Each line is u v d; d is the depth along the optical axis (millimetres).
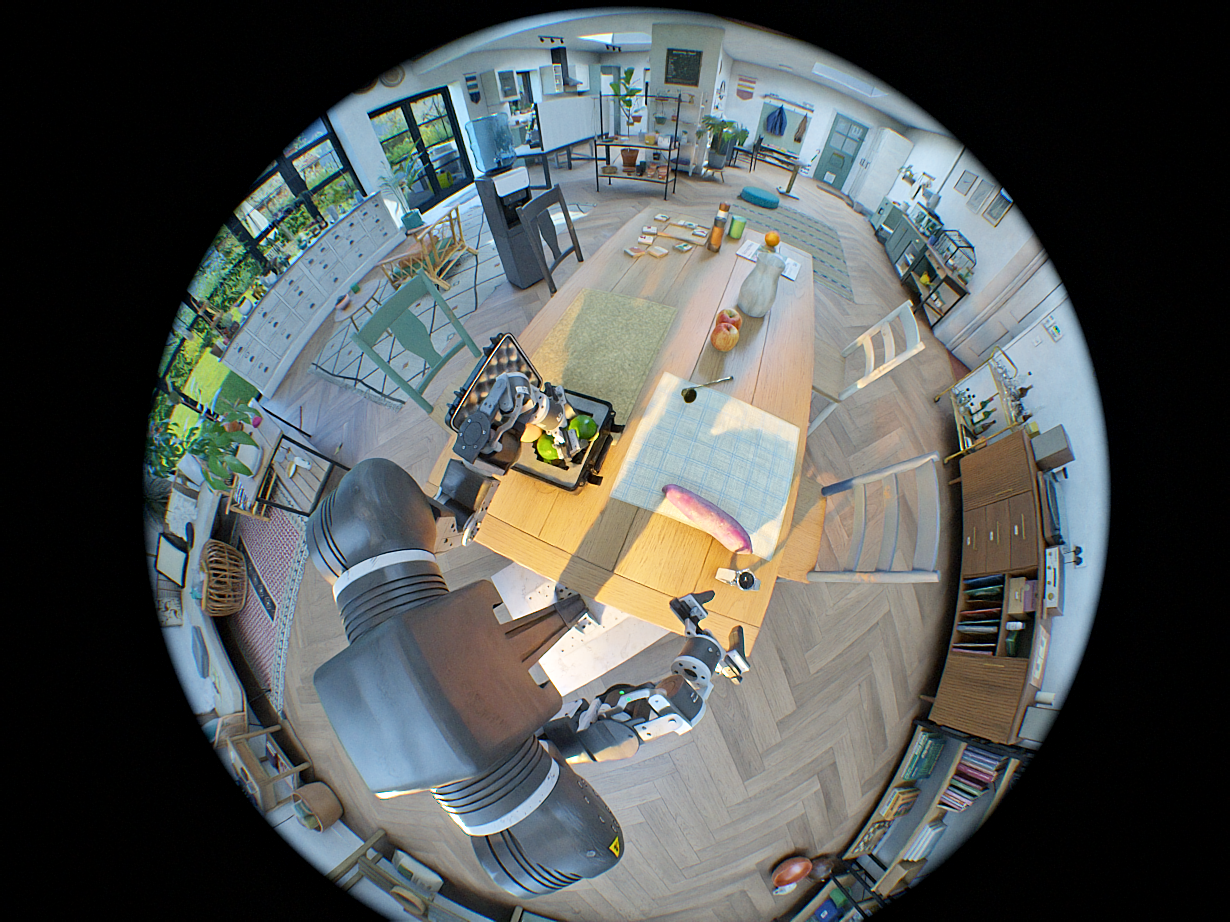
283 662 1034
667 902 685
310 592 1218
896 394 1670
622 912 648
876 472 707
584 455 654
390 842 695
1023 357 800
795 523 927
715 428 692
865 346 995
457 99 1373
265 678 947
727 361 755
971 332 1558
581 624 807
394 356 1718
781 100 2107
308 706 969
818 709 1104
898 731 995
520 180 1083
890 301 2085
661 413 702
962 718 625
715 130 1902
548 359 746
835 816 846
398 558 169
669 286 850
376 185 1597
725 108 2844
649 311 802
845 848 715
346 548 153
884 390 1671
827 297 1958
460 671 140
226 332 892
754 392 729
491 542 614
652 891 733
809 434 1416
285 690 966
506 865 86
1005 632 641
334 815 599
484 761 103
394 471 201
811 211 2729
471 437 377
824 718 1085
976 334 1503
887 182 2331
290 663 1044
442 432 1523
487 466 406
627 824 933
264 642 1043
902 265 2223
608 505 639
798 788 958
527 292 1862
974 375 1436
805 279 915
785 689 1151
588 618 763
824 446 1515
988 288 1044
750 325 804
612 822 144
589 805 140
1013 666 470
